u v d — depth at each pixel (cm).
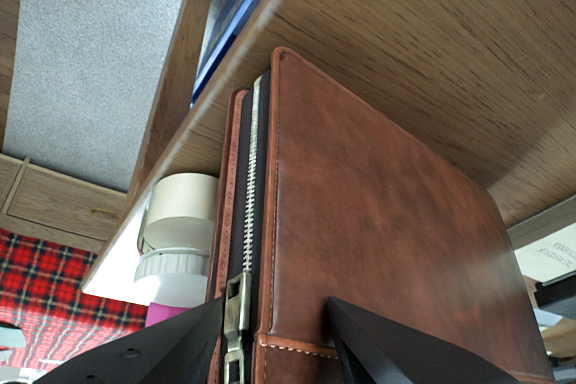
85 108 128.7
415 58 23.1
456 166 31.8
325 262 15.2
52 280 132.3
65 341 159.6
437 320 18.4
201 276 26.6
